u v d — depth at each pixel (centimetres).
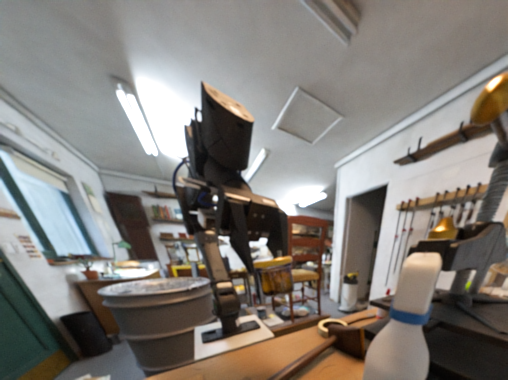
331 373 35.2
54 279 160.7
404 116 178.6
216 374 34.6
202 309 121.6
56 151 207.7
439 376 31.8
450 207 158.3
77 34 112.7
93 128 200.2
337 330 41.4
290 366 32.7
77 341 159.5
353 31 103.8
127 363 159.3
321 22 105.7
